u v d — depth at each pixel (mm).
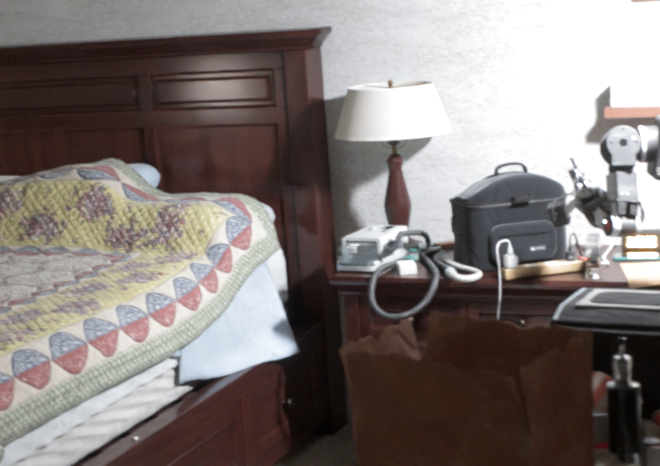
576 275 4307
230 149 5121
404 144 4799
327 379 5177
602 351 2883
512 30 4765
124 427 4058
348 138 4687
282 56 4938
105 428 3954
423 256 4664
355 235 4648
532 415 2383
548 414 2428
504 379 2326
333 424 5220
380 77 4988
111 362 3889
